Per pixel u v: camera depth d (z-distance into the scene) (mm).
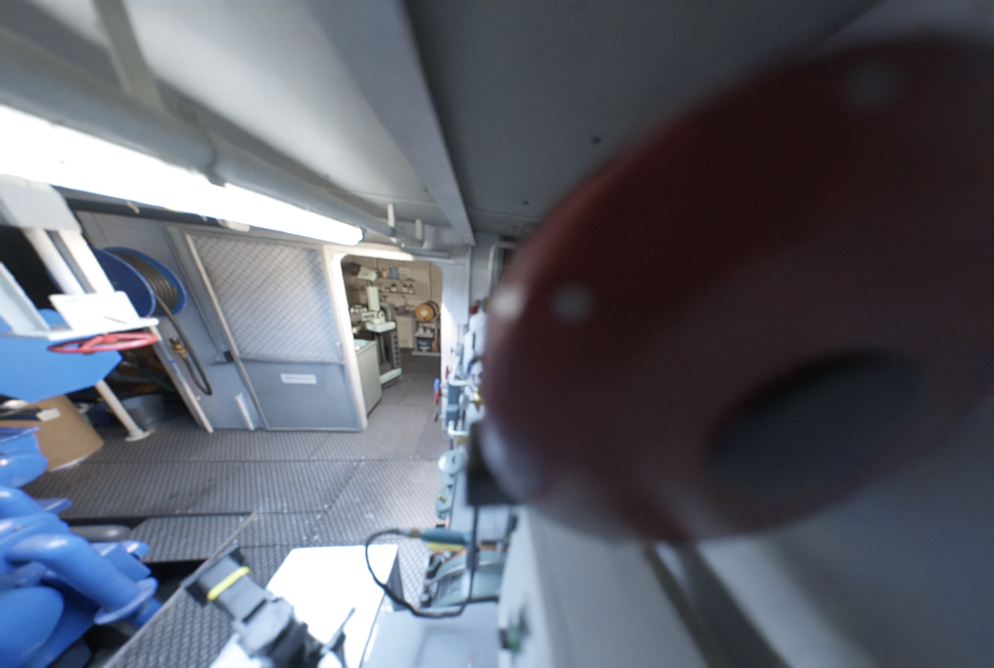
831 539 211
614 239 76
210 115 506
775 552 248
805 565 226
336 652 409
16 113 309
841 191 64
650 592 231
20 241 3383
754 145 67
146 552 1127
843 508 206
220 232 1459
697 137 69
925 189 65
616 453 100
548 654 187
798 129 66
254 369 1884
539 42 272
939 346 93
